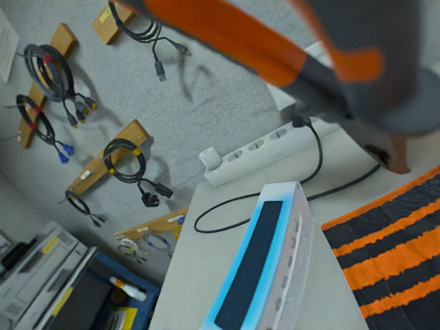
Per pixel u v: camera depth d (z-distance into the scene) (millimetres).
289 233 106
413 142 143
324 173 210
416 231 87
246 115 343
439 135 122
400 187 121
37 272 403
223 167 336
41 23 267
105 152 375
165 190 410
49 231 513
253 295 77
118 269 646
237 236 217
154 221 559
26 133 434
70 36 269
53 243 497
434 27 171
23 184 662
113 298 785
